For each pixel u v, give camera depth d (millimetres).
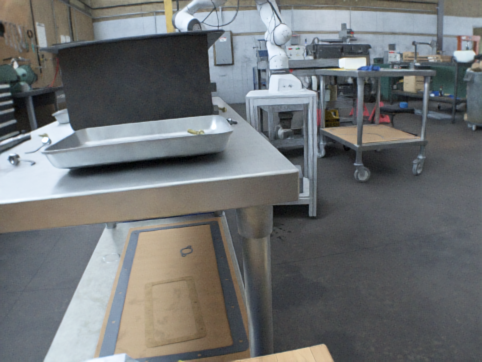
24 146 673
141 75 655
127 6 7294
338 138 2797
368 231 1830
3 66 2847
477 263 1421
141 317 892
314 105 1814
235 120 777
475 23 8828
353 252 1639
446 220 1860
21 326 1197
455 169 2717
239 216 445
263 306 489
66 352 762
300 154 3463
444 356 964
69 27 5667
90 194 365
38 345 1103
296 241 1791
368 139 2647
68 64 622
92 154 417
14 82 2883
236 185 391
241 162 441
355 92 3236
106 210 374
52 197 359
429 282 1341
